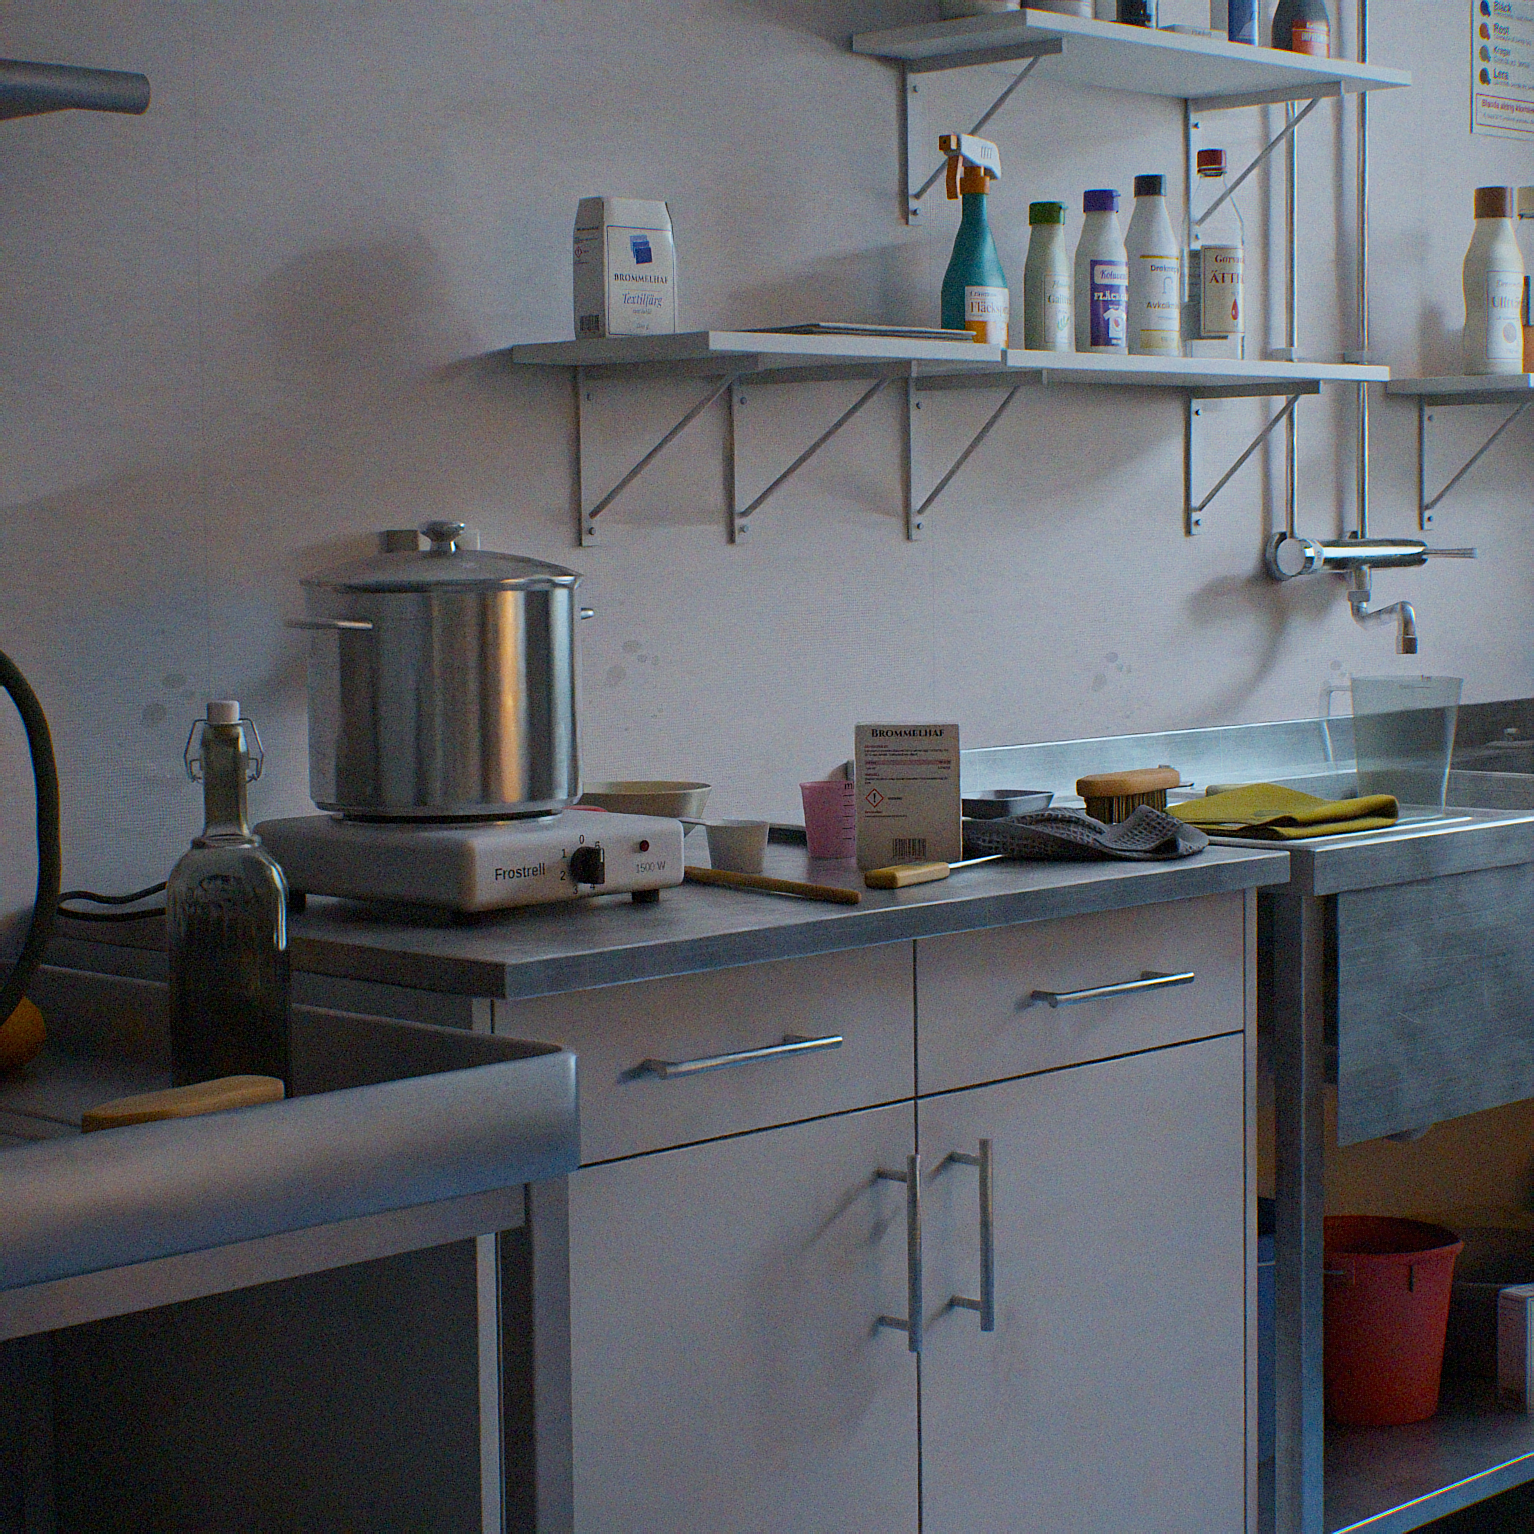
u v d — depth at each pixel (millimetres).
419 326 3103
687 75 3345
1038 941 2897
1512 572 4537
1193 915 3062
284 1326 2607
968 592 3699
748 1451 2655
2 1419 2740
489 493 3175
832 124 3505
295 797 3020
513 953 2436
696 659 3390
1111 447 3876
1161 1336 3054
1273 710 4138
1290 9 3859
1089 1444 2981
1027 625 3777
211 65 2917
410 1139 2119
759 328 3194
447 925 2612
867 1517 2764
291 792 3016
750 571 3442
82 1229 1938
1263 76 3757
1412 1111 3286
